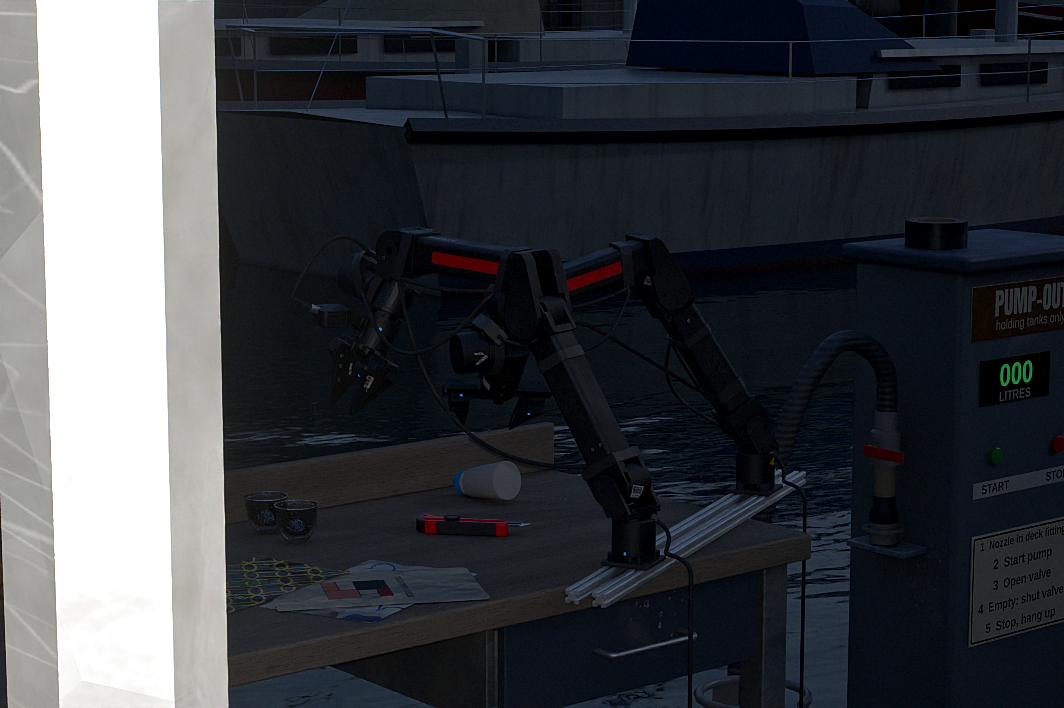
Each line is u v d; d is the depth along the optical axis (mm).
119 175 159
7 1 160
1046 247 4309
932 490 4287
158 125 159
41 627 165
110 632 164
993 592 4349
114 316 161
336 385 3445
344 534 3475
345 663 3425
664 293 3527
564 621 3213
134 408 162
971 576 4302
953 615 4288
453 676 3220
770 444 3635
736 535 3470
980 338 4235
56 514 162
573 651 3230
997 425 4300
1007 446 4326
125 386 161
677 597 3347
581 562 3308
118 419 162
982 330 4236
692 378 3650
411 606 3074
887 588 4398
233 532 3487
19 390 164
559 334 3233
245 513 3551
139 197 160
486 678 3162
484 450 3837
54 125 158
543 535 3469
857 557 4450
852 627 4478
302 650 2910
